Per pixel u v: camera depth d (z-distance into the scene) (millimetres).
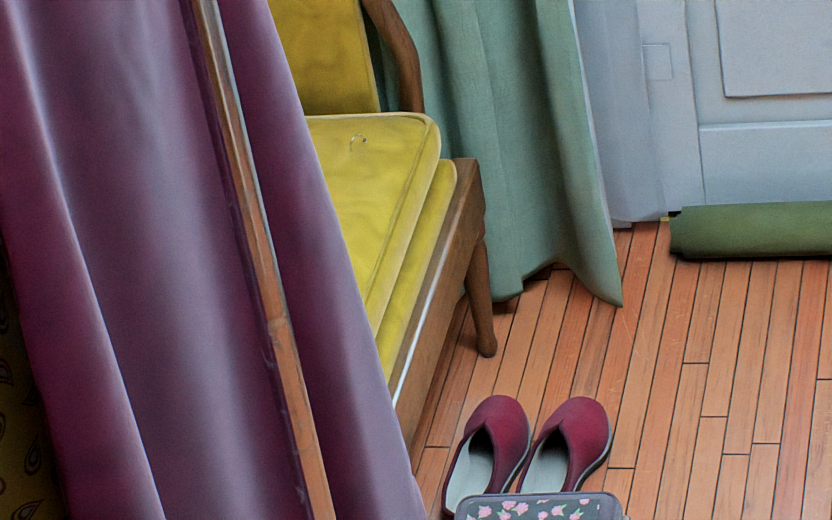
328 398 1720
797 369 3087
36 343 1273
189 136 1540
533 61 3168
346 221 2779
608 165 3346
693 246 3299
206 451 1553
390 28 2983
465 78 3086
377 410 1805
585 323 3265
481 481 3006
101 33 1375
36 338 1272
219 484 1578
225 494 1590
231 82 1422
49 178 1270
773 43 3230
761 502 2886
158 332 1473
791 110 3292
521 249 3290
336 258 1720
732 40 3243
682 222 3308
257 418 1669
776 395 3051
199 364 1541
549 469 3000
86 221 1380
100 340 1323
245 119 1592
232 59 1570
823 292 3214
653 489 2947
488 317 3205
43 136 1268
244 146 1444
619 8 3249
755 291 3247
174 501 1518
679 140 3350
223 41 1408
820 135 3288
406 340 2790
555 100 3069
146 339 1460
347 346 1740
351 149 2907
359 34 2999
